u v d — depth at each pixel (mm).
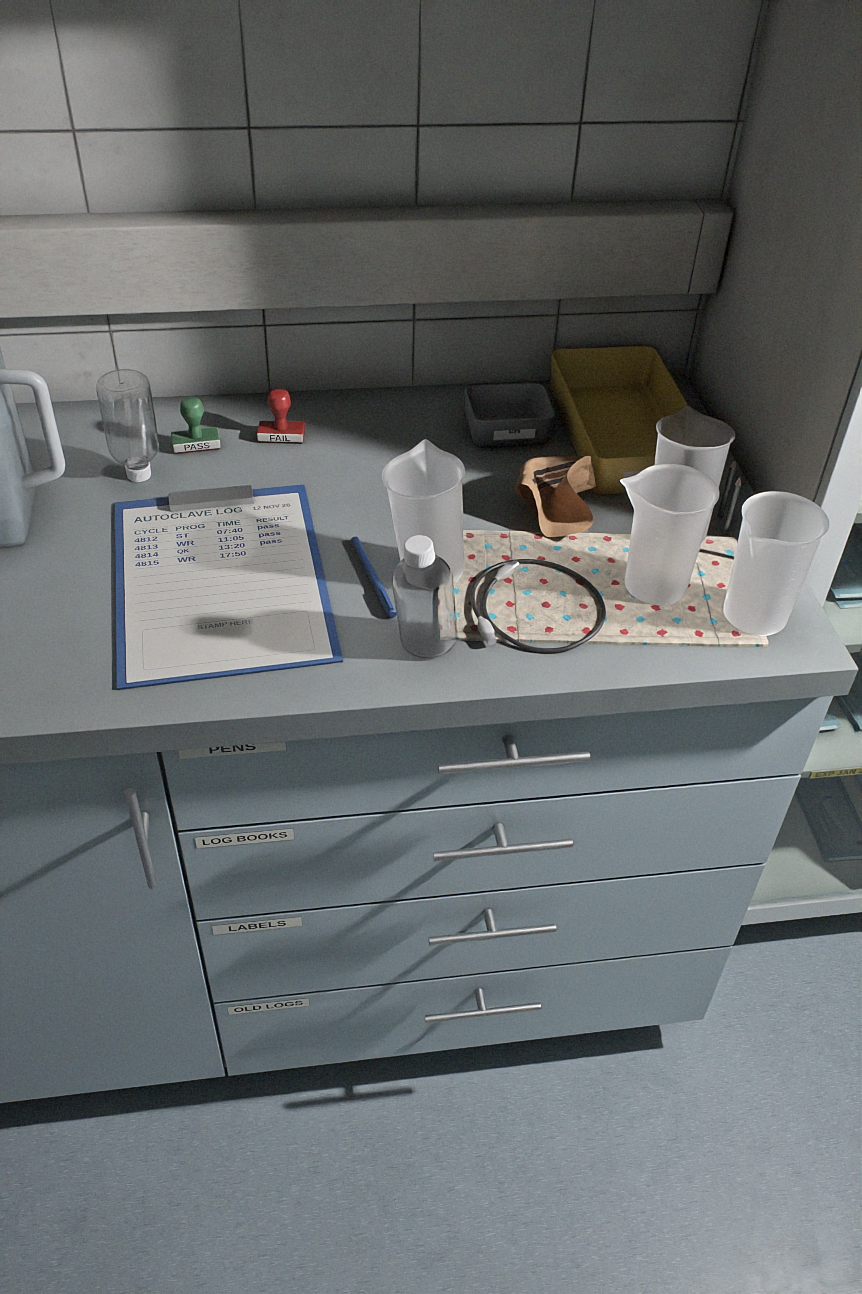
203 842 1261
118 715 1097
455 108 1321
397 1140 1698
